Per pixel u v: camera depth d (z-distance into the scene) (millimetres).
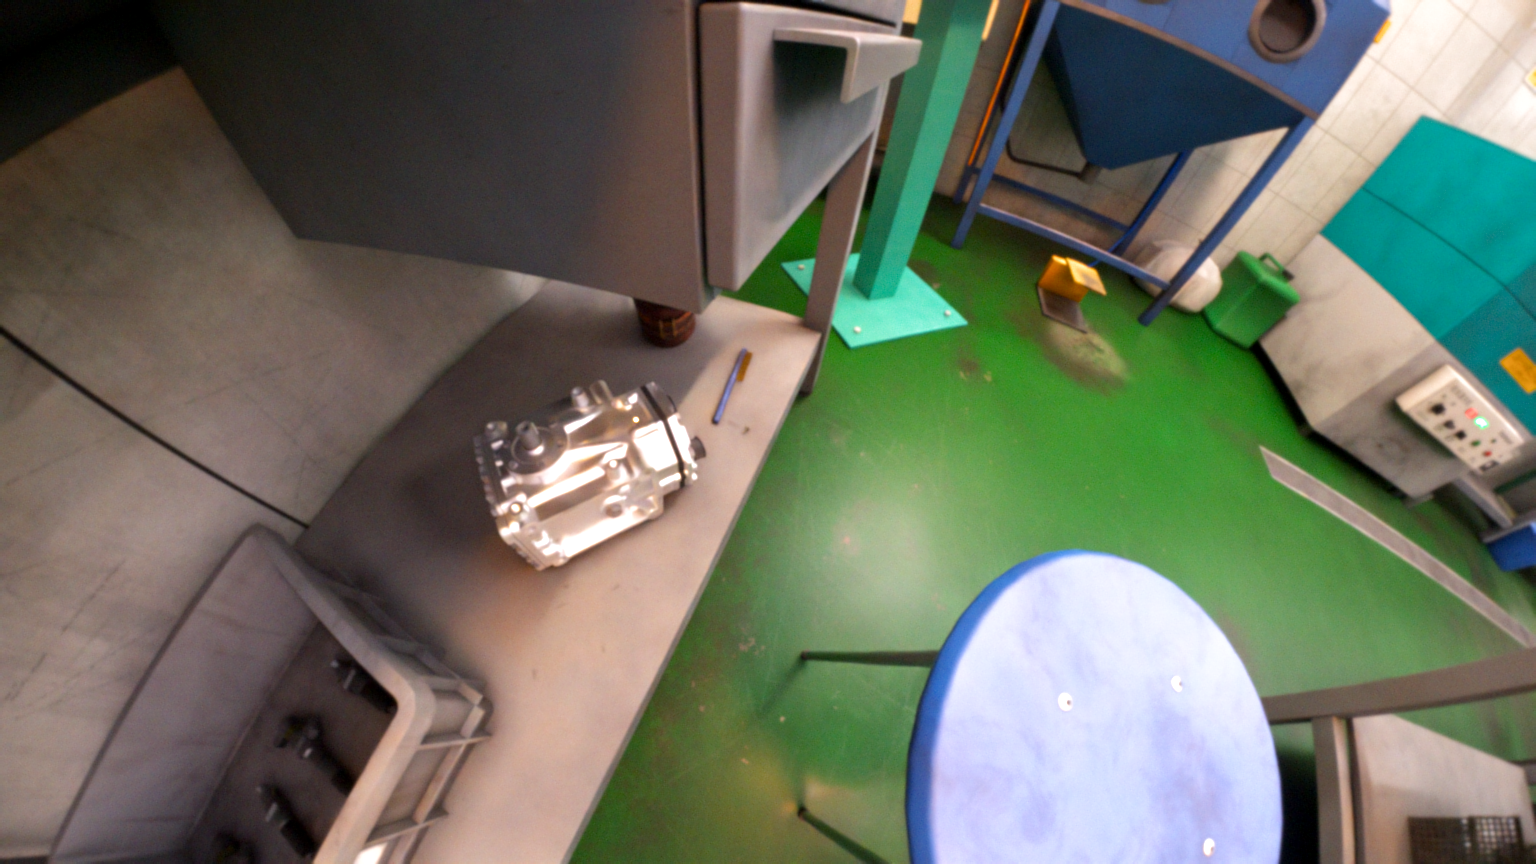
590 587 453
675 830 453
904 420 848
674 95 117
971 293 1155
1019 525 709
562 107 133
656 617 436
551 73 121
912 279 1155
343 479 562
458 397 618
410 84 138
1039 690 174
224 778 274
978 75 1188
